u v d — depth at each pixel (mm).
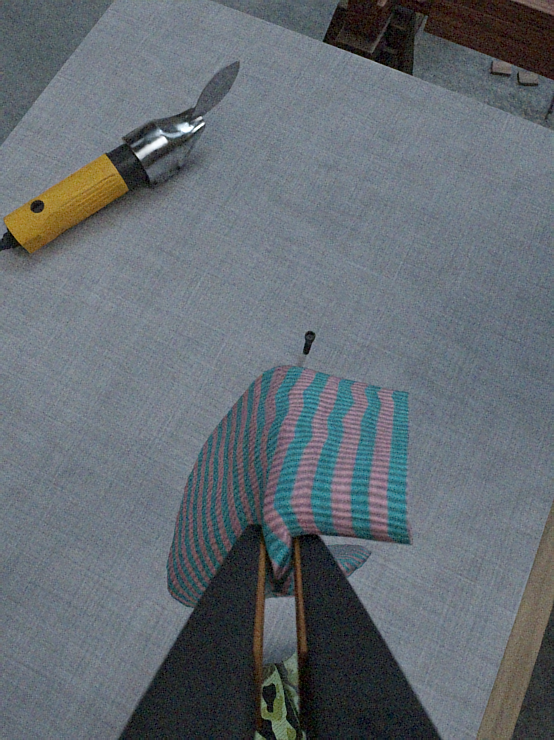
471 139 544
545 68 834
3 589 414
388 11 858
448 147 541
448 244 507
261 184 526
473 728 387
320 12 1702
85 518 430
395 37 903
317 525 129
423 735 76
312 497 128
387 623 408
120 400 460
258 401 175
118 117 549
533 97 1605
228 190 523
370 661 91
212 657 92
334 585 114
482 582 417
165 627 406
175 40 581
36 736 384
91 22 1685
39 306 485
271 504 131
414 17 904
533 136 546
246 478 161
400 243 507
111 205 518
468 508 434
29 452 446
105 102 555
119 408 458
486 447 449
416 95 560
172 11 594
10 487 437
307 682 91
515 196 524
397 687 85
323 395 164
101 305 486
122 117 549
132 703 391
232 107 554
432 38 1673
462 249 505
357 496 127
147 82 563
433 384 466
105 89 560
